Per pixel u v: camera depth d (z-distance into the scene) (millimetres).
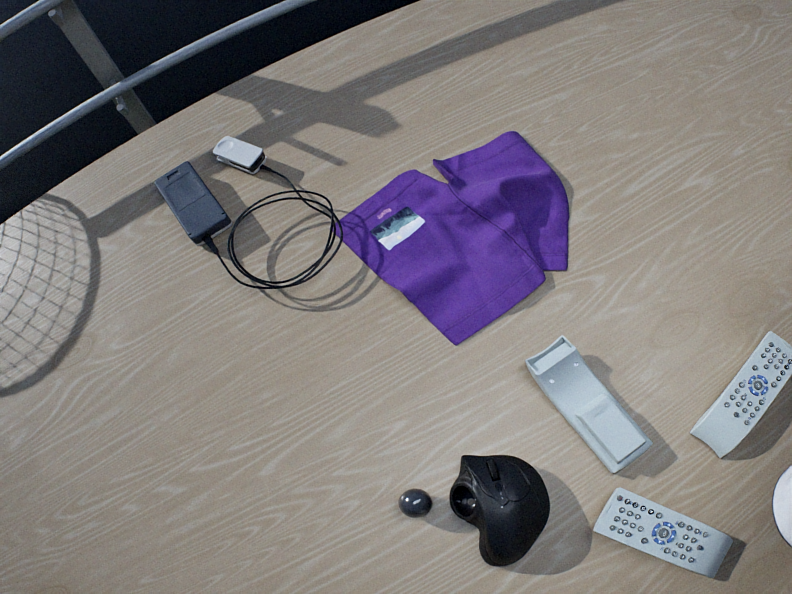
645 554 596
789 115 782
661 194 743
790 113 784
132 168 808
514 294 700
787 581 565
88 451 670
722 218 727
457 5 882
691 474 622
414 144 788
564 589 590
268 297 725
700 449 631
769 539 586
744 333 674
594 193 748
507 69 827
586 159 766
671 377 662
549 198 740
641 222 731
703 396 652
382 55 849
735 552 585
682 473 624
